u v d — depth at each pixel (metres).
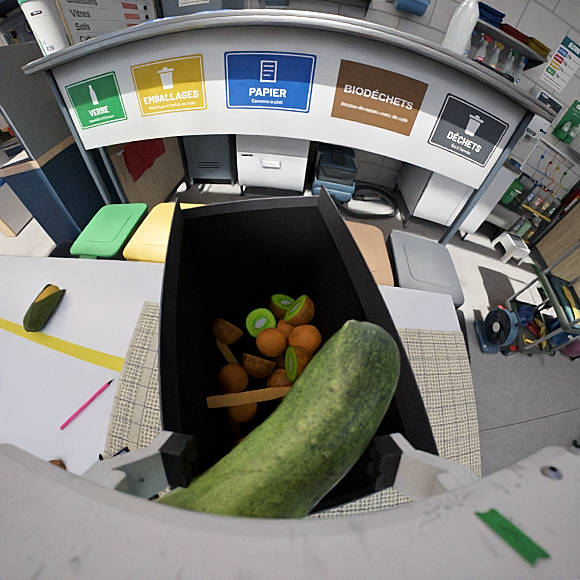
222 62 0.441
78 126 0.550
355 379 0.075
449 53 0.291
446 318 0.494
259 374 0.350
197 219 0.273
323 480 0.062
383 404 0.074
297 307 0.374
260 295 0.466
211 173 1.767
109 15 0.431
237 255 0.351
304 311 0.359
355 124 0.587
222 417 0.317
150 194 1.328
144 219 0.867
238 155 1.462
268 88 0.515
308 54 0.416
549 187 1.483
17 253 1.354
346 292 0.255
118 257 0.745
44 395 0.305
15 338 0.350
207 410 0.241
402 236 0.862
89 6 0.343
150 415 0.333
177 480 0.065
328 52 0.405
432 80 0.407
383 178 2.076
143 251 0.716
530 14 0.501
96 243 0.726
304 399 0.077
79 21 0.348
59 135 0.637
